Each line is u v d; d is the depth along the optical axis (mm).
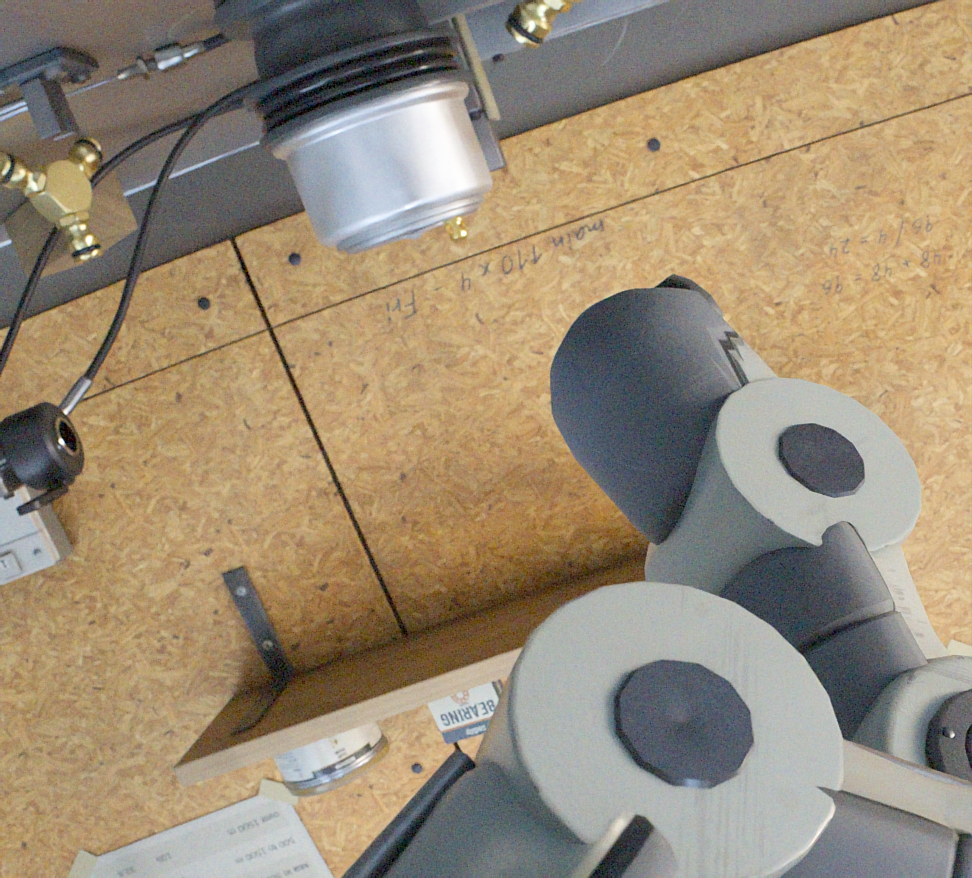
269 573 1059
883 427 157
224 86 705
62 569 1032
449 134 505
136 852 1124
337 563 1065
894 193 1026
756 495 142
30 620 1043
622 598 90
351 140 486
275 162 966
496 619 1050
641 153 989
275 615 1072
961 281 1057
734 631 92
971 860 91
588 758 82
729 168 1035
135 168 863
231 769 958
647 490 151
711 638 91
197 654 1074
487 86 623
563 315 1023
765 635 93
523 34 516
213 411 1009
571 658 85
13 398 981
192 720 1092
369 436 1034
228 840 1133
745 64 977
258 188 971
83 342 975
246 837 1134
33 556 989
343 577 1070
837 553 142
